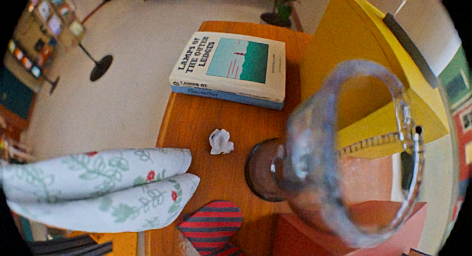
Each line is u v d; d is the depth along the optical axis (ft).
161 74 3.367
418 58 0.198
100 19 5.722
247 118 1.014
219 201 0.812
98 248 0.564
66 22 1.250
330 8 0.574
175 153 0.699
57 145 2.574
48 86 3.776
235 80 0.869
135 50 3.796
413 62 0.224
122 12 5.393
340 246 0.268
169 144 0.946
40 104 3.317
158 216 0.420
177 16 4.429
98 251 0.544
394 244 0.171
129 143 2.740
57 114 3.016
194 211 0.799
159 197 0.430
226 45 0.983
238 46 0.979
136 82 3.306
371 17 0.285
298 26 3.976
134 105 3.064
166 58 3.568
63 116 2.979
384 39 0.241
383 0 0.636
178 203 0.550
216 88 0.891
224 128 0.989
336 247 0.271
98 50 4.094
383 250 0.178
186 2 4.923
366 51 0.349
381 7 0.733
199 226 0.726
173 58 3.557
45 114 3.038
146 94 3.165
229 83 0.865
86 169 0.222
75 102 3.168
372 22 0.276
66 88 3.467
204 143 0.952
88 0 5.498
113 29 4.633
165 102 3.081
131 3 5.836
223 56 0.941
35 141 2.470
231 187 0.858
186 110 1.033
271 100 0.901
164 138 0.960
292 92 1.094
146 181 0.459
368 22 0.298
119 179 0.335
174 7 4.788
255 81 0.868
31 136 2.522
